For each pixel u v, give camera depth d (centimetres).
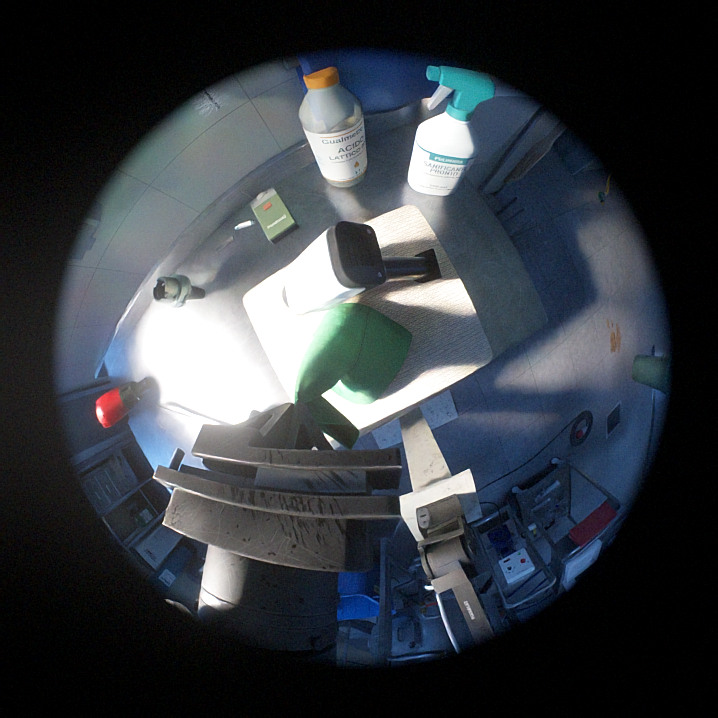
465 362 37.6
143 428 47.0
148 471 166.7
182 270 39.3
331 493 6.7
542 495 114.5
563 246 108.7
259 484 6.8
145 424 46.6
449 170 25.4
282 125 23.0
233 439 8.0
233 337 40.4
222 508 6.0
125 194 15.0
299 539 5.4
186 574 150.0
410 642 66.9
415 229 35.0
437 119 17.2
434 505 41.2
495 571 81.2
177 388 43.3
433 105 14.4
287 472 7.2
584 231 103.5
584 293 111.8
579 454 128.9
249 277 38.6
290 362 39.7
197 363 41.9
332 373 20.4
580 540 54.3
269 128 22.3
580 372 120.3
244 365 41.0
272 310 38.7
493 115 24.7
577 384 121.7
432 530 35.4
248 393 41.7
